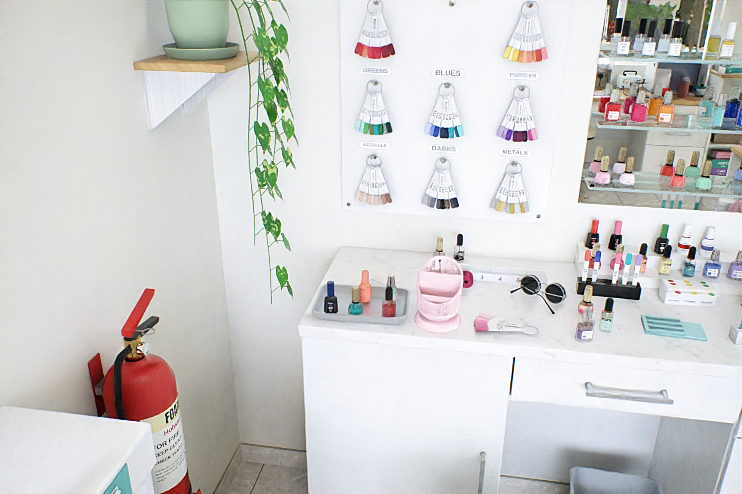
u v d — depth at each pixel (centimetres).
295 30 168.2
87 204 127.0
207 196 184.7
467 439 154.8
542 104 163.4
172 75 143.1
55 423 102.7
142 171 147.3
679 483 174.4
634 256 170.3
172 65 138.2
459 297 144.3
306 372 154.9
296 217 189.6
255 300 203.6
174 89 144.3
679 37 148.2
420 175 176.2
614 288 160.1
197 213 178.7
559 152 169.3
